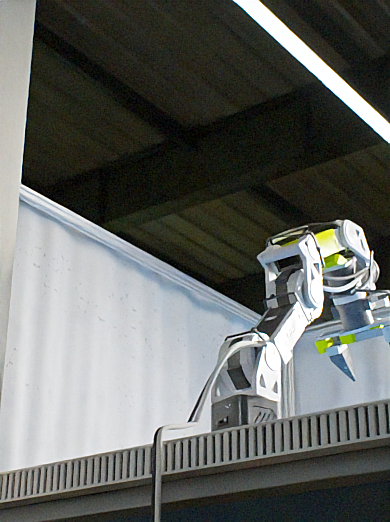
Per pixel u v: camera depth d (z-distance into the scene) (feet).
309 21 23.188
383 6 23.528
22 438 6.334
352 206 32.118
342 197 31.600
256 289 36.860
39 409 6.454
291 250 5.439
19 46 5.397
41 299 6.743
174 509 4.618
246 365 4.835
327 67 21.300
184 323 7.925
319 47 24.861
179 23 24.203
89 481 4.625
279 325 5.134
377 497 5.066
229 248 34.917
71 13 23.818
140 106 26.594
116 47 24.948
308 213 32.691
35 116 27.876
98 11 23.738
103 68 25.705
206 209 32.564
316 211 32.627
